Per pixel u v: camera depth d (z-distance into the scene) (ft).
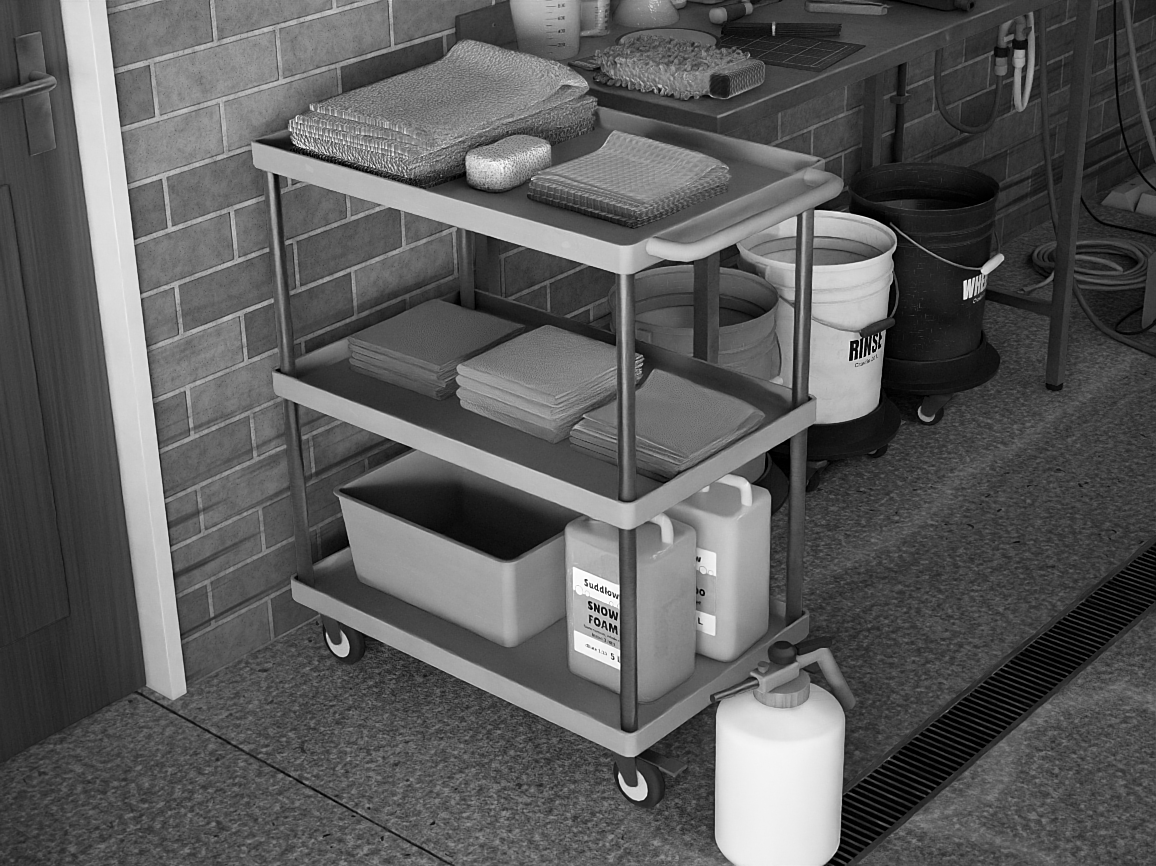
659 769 9.799
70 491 10.327
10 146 9.509
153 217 10.049
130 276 9.988
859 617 11.617
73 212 9.880
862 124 14.728
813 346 12.574
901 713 10.738
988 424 13.840
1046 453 13.431
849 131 14.622
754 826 9.440
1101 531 12.468
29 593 10.268
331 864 9.689
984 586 11.902
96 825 9.999
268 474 11.124
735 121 10.408
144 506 10.510
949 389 13.606
